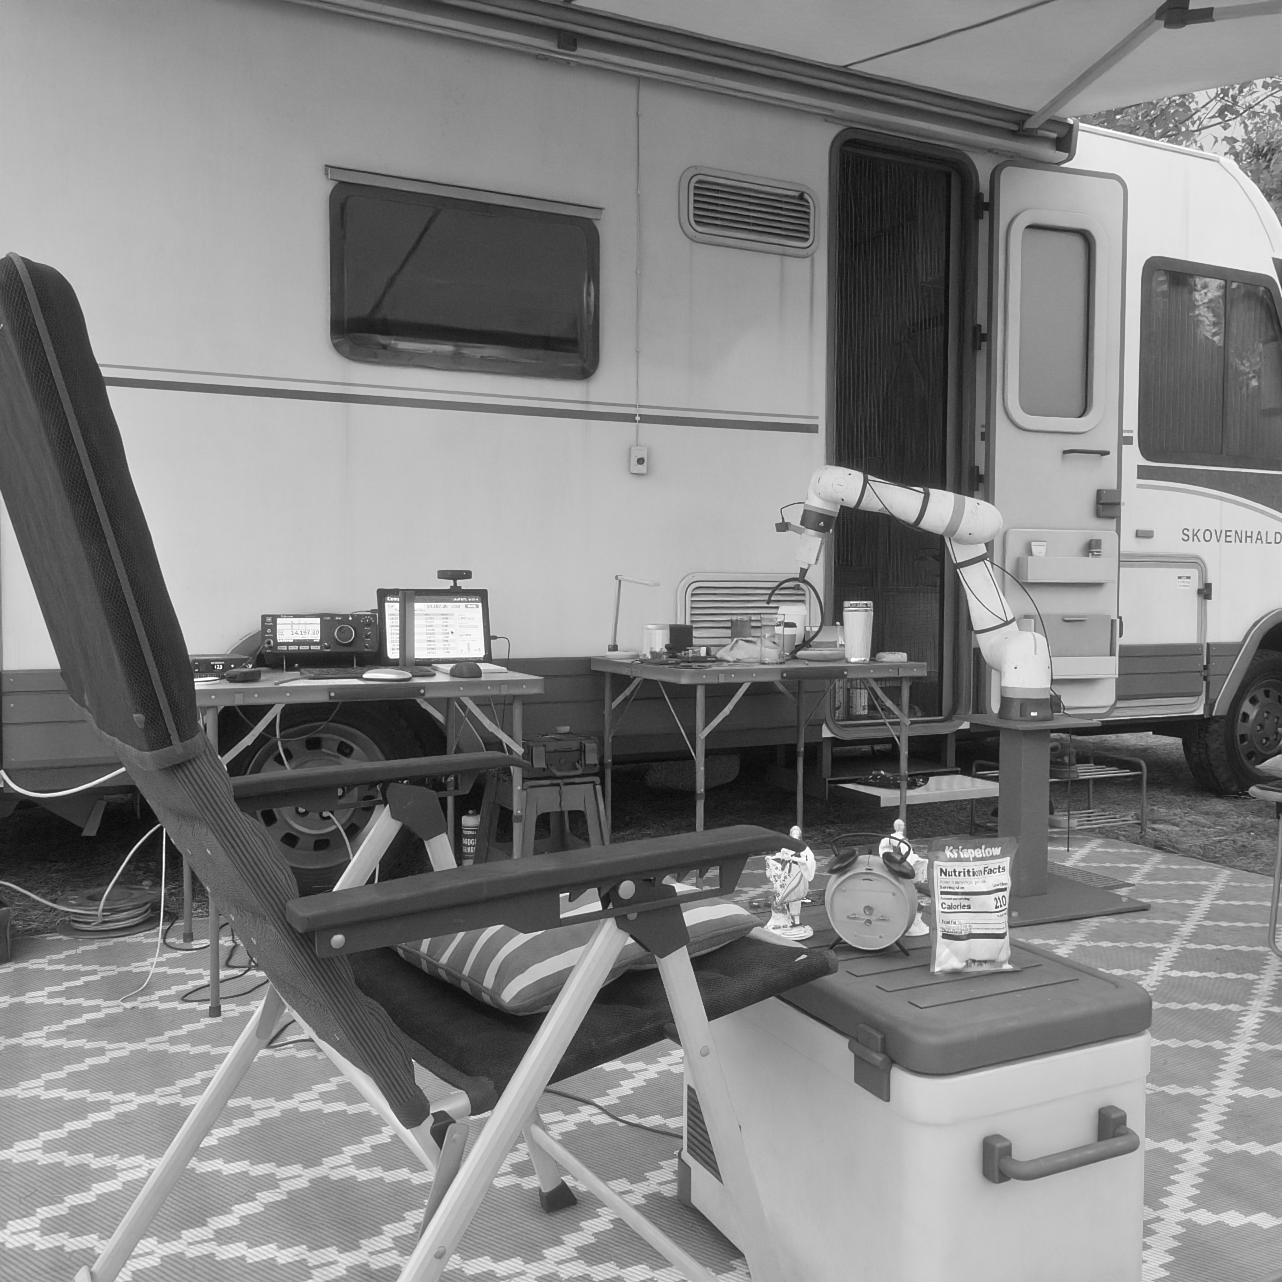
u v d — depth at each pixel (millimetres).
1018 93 4012
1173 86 3748
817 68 3868
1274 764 3017
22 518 1267
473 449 3496
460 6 3367
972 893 1458
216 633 3206
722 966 1304
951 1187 1279
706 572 3848
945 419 4329
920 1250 1283
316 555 3312
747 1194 1174
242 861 945
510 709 3557
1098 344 4333
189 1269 1584
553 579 3621
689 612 3812
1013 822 3465
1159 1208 1753
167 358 3126
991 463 4235
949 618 4339
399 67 3359
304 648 2912
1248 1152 1927
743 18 3450
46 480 1011
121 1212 1728
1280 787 2973
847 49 3679
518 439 3555
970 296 4264
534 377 3569
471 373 3484
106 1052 2312
